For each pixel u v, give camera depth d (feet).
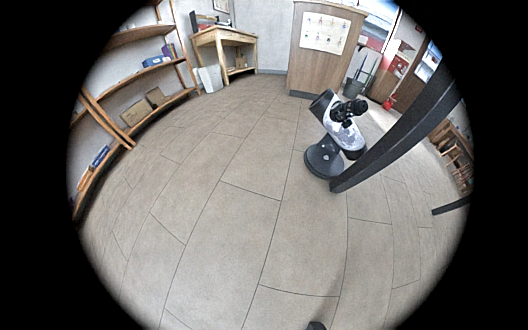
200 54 3.185
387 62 2.685
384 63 2.929
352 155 1.012
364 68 4.098
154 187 1.209
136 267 0.491
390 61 2.454
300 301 0.573
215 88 3.783
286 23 3.482
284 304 0.563
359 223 0.998
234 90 3.798
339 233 0.958
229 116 2.370
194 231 0.943
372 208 1.092
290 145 1.764
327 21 1.132
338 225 1.012
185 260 0.740
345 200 1.189
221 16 2.694
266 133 1.950
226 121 2.229
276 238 0.961
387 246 0.758
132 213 0.898
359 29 0.984
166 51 1.705
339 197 1.217
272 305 0.559
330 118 0.849
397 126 0.410
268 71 6.628
